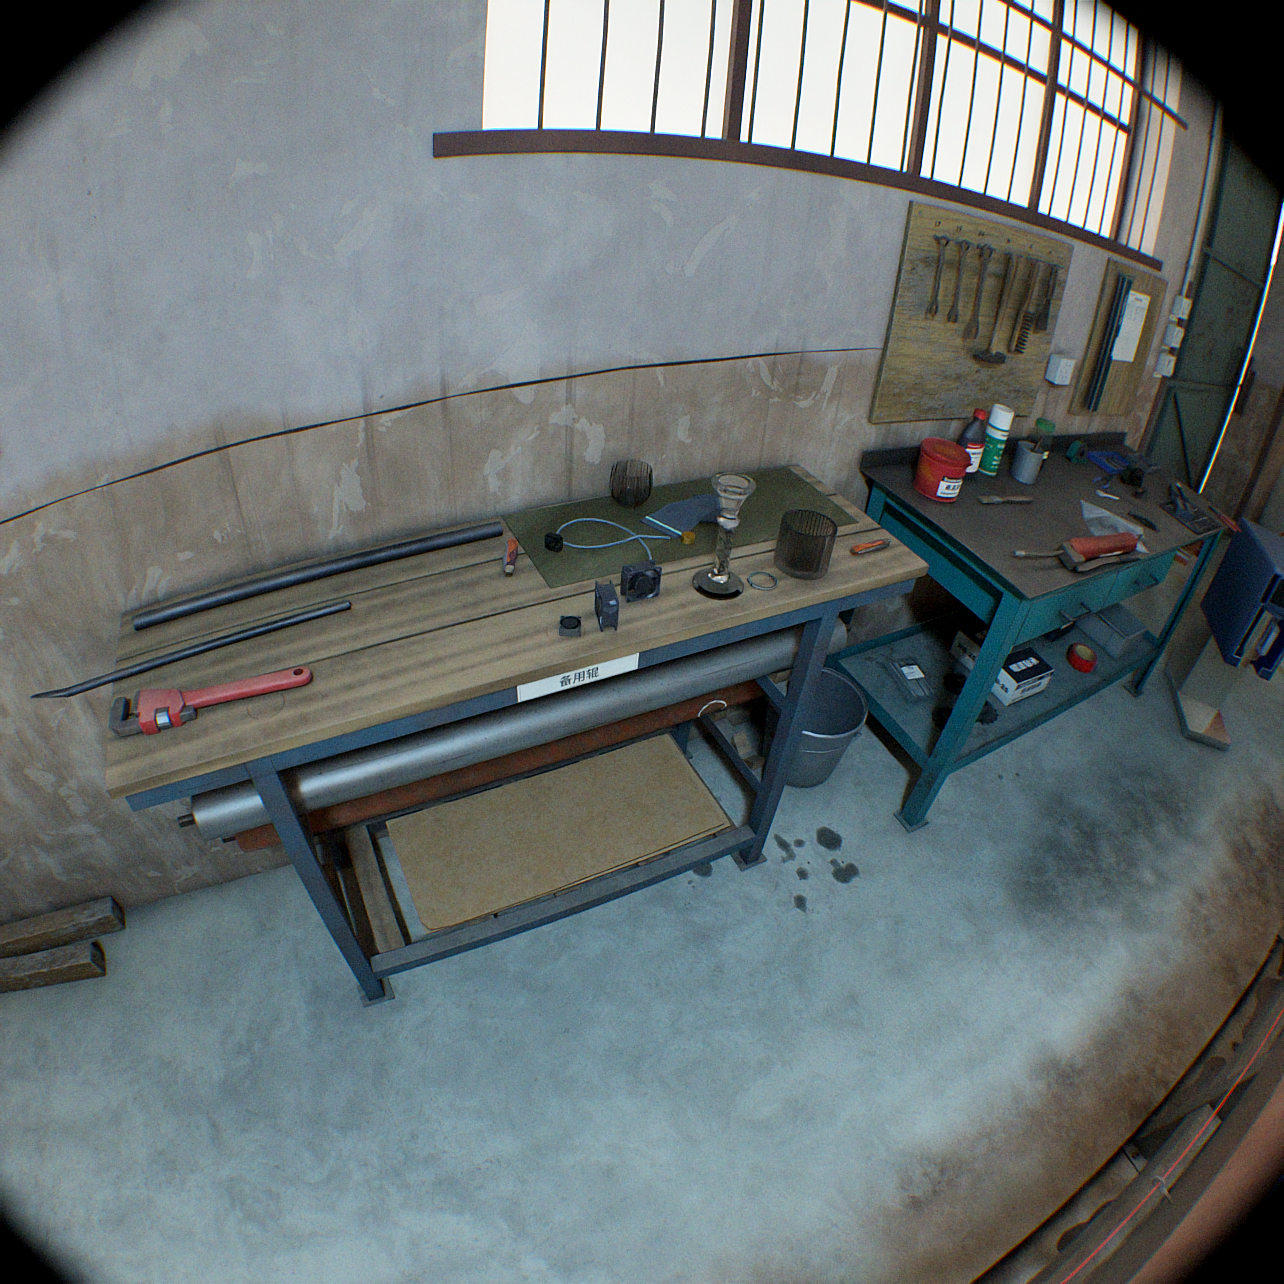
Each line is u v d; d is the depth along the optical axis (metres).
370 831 1.757
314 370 1.065
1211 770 2.184
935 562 1.734
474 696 1.065
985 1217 1.143
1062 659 2.282
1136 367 2.034
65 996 1.359
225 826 1.115
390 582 1.228
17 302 0.715
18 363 0.777
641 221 1.133
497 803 1.805
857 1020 1.551
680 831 1.775
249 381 1.021
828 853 1.919
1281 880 1.778
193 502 1.100
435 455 1.275
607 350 1.286
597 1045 1.495
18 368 0.781
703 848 1.752
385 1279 1.030
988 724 2.019
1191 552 2.181
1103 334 1.839
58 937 1.437
